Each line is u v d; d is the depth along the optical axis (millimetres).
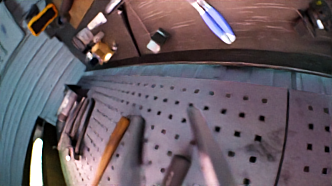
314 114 171
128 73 568
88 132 381
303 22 158
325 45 186
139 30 385
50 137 523
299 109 188
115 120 348
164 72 471
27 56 449
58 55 824
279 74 308
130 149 53
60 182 280
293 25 183
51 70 778
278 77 304
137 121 71
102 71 843
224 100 256
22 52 373
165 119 282
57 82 872
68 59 956
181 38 368
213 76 383
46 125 597
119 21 363
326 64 203
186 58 379
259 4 197
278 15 198
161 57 439
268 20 219
